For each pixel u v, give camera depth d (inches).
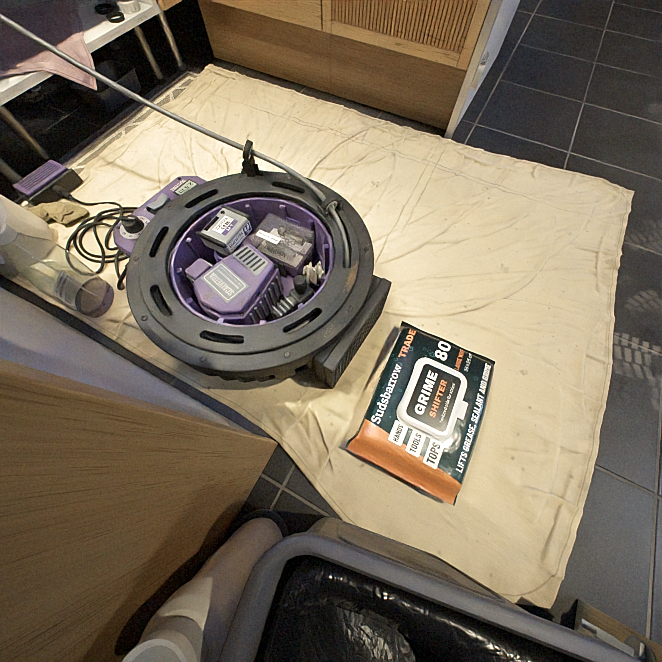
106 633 9.19
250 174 22.86
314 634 14.21
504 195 31.26
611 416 22.30
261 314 21.23
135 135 34.85
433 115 35.55
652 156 34.84
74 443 4.86
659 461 21.08
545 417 21.89
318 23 31.78
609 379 23.26
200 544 14.41
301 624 10.00
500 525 19.10
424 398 19.24
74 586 6.60
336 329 18.03
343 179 32.07
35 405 3.99
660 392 23.10
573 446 20.98
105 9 32.80
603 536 19.13
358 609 9.97
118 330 24.38
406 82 34.06
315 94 39.43
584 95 39.96
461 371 20.48
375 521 19.30
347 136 34.83
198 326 17.66
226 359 17.16
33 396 3.92
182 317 17.90
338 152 34.01
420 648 13.73
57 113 37.15
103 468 5.76
